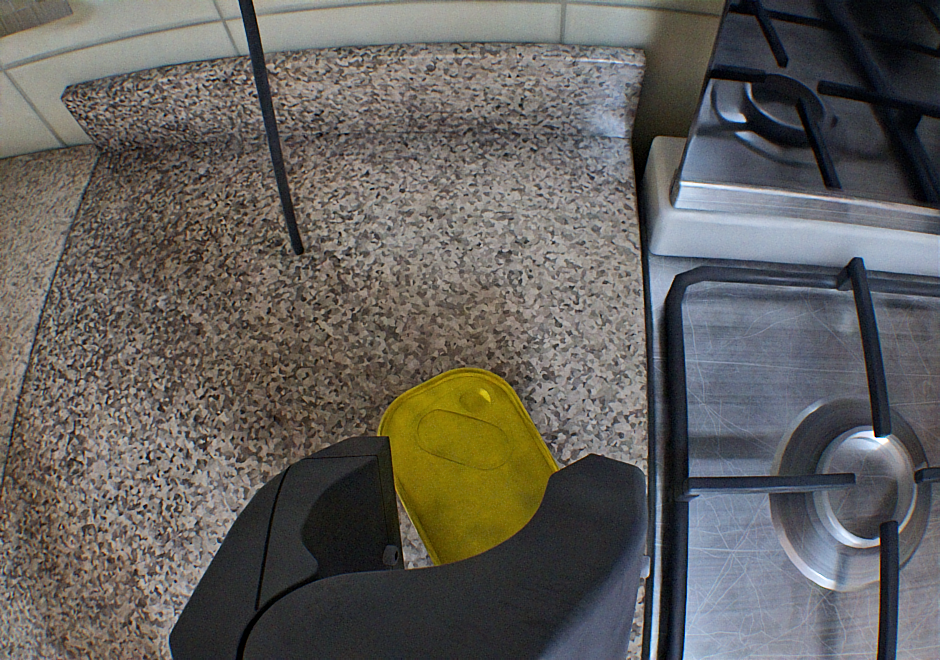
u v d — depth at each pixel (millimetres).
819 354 353
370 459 169
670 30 321
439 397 249
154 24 328
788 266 378
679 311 354
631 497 146
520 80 354
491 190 384
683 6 303
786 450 329
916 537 298
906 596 287
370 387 339
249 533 128
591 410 326
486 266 363
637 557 125
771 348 357
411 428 245
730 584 306
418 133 406
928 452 321
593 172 385
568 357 338
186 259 380
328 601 108
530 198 379
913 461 317
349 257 371
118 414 341
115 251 388
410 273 364
